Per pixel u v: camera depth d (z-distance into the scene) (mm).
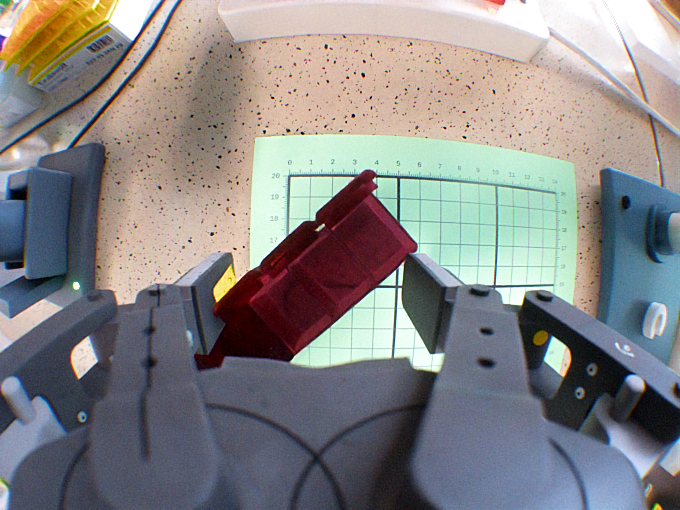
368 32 126
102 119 136
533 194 129
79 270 126
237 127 135
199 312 74
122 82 134
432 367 136
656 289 116
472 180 130
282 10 106
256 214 134
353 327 136
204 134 135
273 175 133
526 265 132
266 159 132
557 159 127
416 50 129
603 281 124
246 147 135
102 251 141
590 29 120
